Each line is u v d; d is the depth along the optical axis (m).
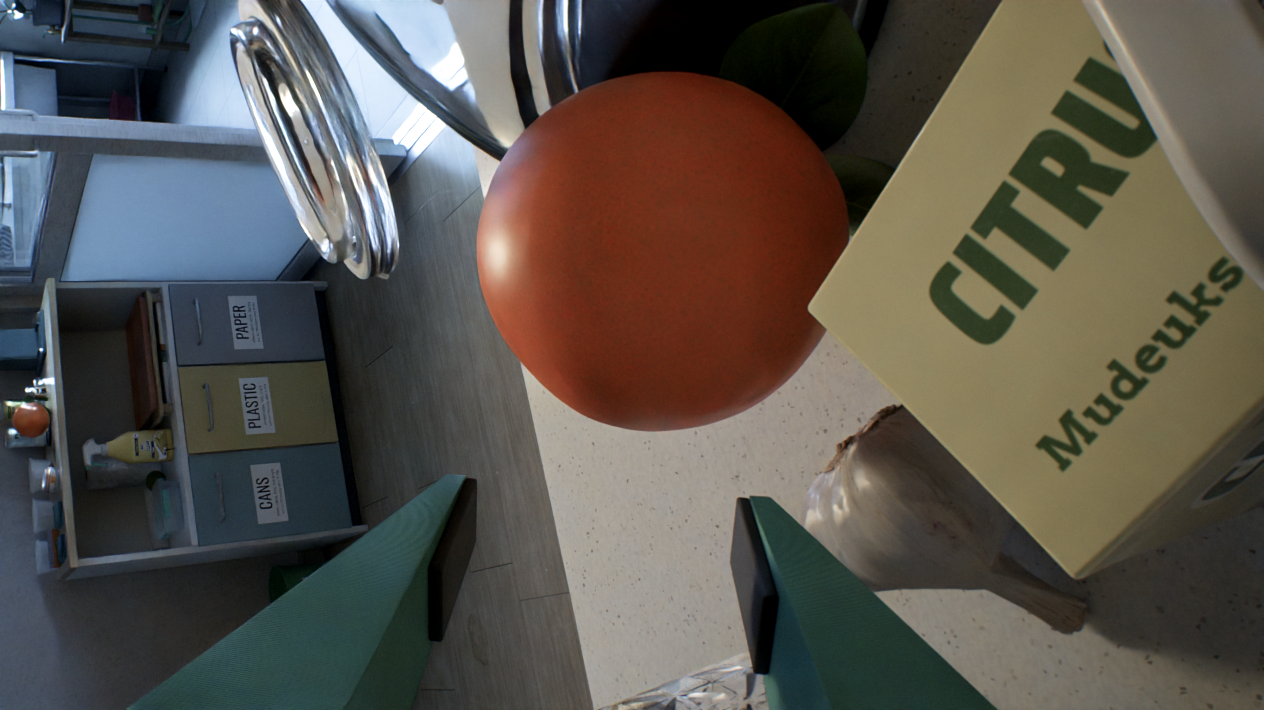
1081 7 0.128
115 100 4.816
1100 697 0.213
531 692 1.965
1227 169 0.069
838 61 0.230
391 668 0.105
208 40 4.070
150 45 4.293
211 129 2.212
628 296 0.210
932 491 0.205
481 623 2.144
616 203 0.209
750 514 0.137
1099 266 0.129
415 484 2.421
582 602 0.407
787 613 0.108
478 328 2.111
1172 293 0.120
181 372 2.596
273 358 2.730
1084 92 0.129
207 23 4.079
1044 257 0.136
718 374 0.216
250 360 2.697
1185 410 0.119
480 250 0.248
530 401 0.439
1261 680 0.181
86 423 2.819
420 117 2.316
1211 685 0.190
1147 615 0.203
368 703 0.095
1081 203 0.131
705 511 0.338
